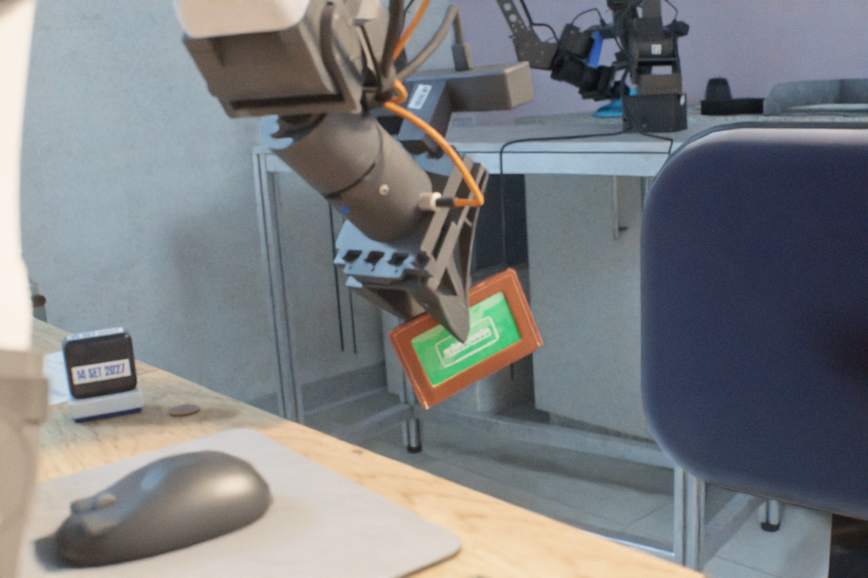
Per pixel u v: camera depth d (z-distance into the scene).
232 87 0.518
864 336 0.691
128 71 2.458
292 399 2.215
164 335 2.621
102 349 0.654
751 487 0.787
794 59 2.324
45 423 0.661
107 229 2.474
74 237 2.416
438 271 0.627
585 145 1.619
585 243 2.367
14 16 0.286
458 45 0.655
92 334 0.660
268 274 2.159
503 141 1.740
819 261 0.705
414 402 2.569
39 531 0.482
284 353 2.184
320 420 2.900
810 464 0.740
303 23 0.480
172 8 2.516
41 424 0.286
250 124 2.722
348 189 0.591
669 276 0.795
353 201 0.599
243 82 0.513
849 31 2.206
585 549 0.445
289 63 0.497
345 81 0.520
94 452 0.602
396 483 0.532
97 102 2.412
